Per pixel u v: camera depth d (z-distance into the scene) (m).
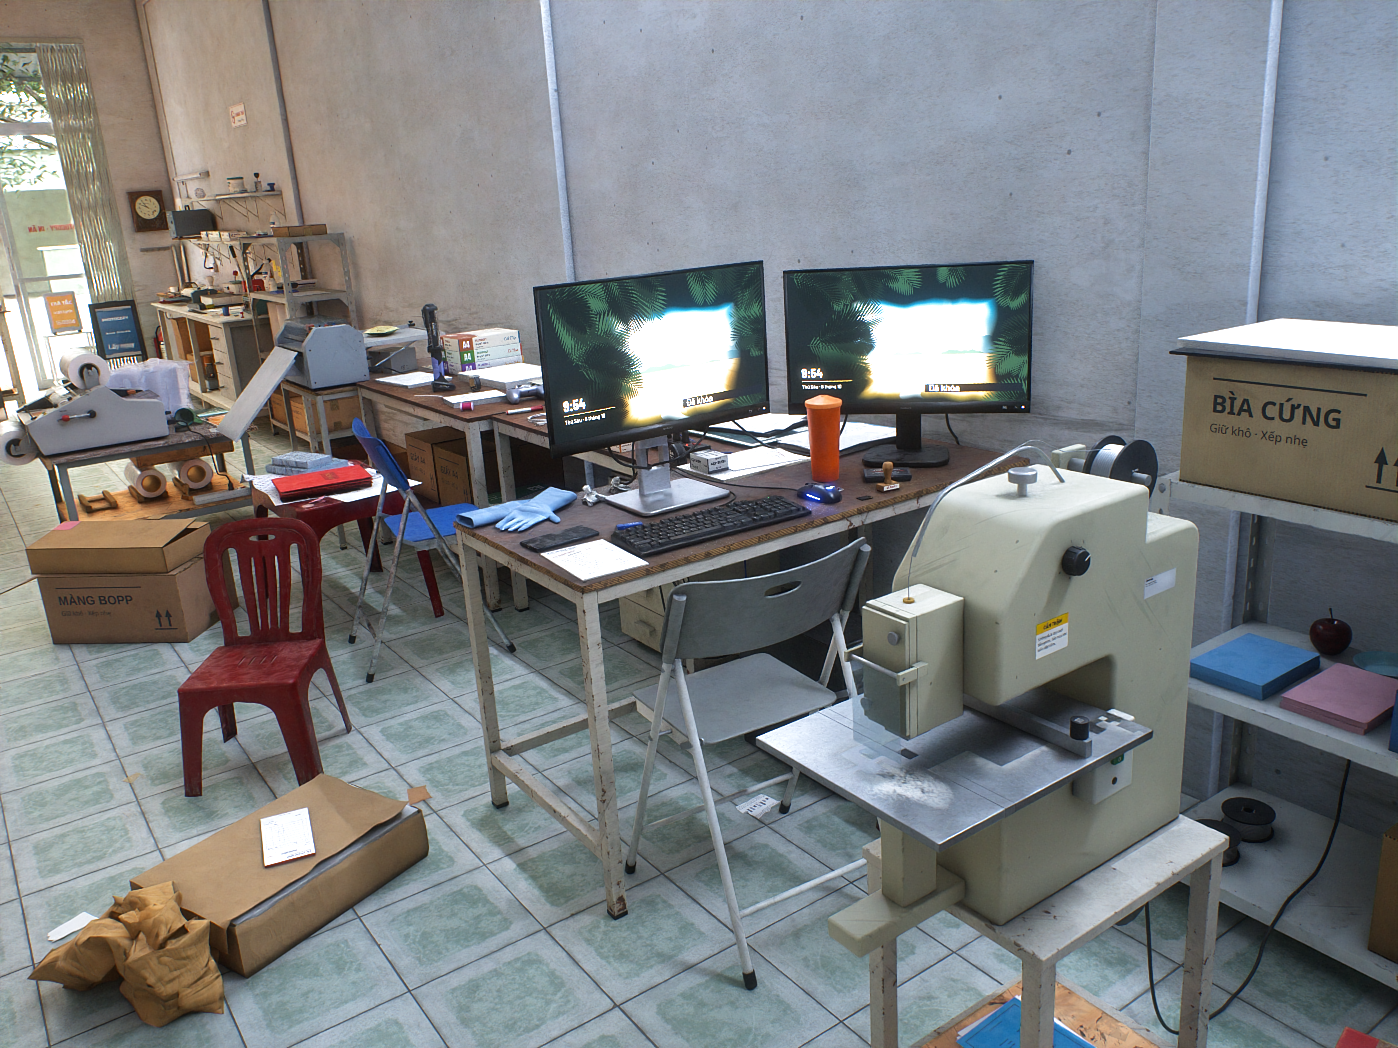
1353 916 2.091
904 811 1.258
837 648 2.395
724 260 3.803
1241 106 2.234
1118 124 2.504
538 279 4.942
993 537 1.347
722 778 2.912
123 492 5.715
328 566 4.823
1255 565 2.406
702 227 3.865
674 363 2.605
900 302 2.799
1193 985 1.648
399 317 6.449
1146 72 2.423
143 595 4.029
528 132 4.643
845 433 3.168
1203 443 2.032
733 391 2.721
